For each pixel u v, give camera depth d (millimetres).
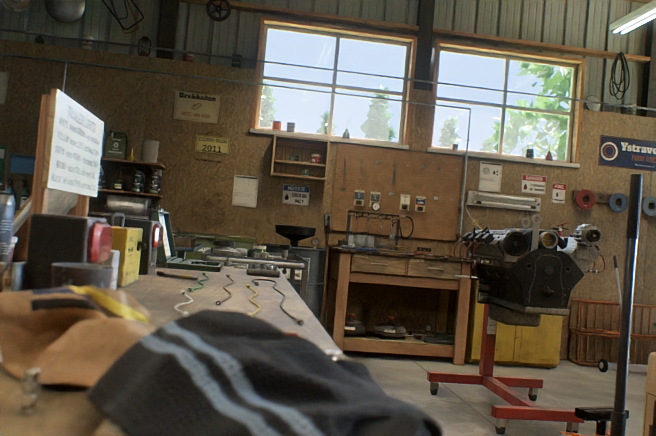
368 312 5833
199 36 5813
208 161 5668
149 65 5615
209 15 5694
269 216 5730
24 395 485
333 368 550
